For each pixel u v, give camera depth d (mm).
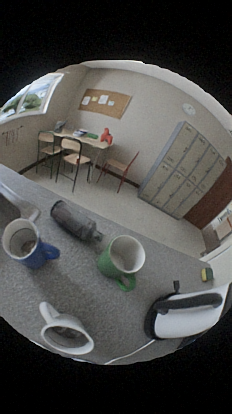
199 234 2357
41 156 1762
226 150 1052
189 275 309
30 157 1467
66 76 461
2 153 772
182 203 1962
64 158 1402
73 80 714
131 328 149
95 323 144
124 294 215
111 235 320
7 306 67
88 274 223
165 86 713
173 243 1732
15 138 823
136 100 1189
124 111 1418
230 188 1424
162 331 110
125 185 2370
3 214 341
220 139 988
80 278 210
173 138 1300
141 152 1923
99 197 1799
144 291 233
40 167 1770
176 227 2089
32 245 204
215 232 3006
